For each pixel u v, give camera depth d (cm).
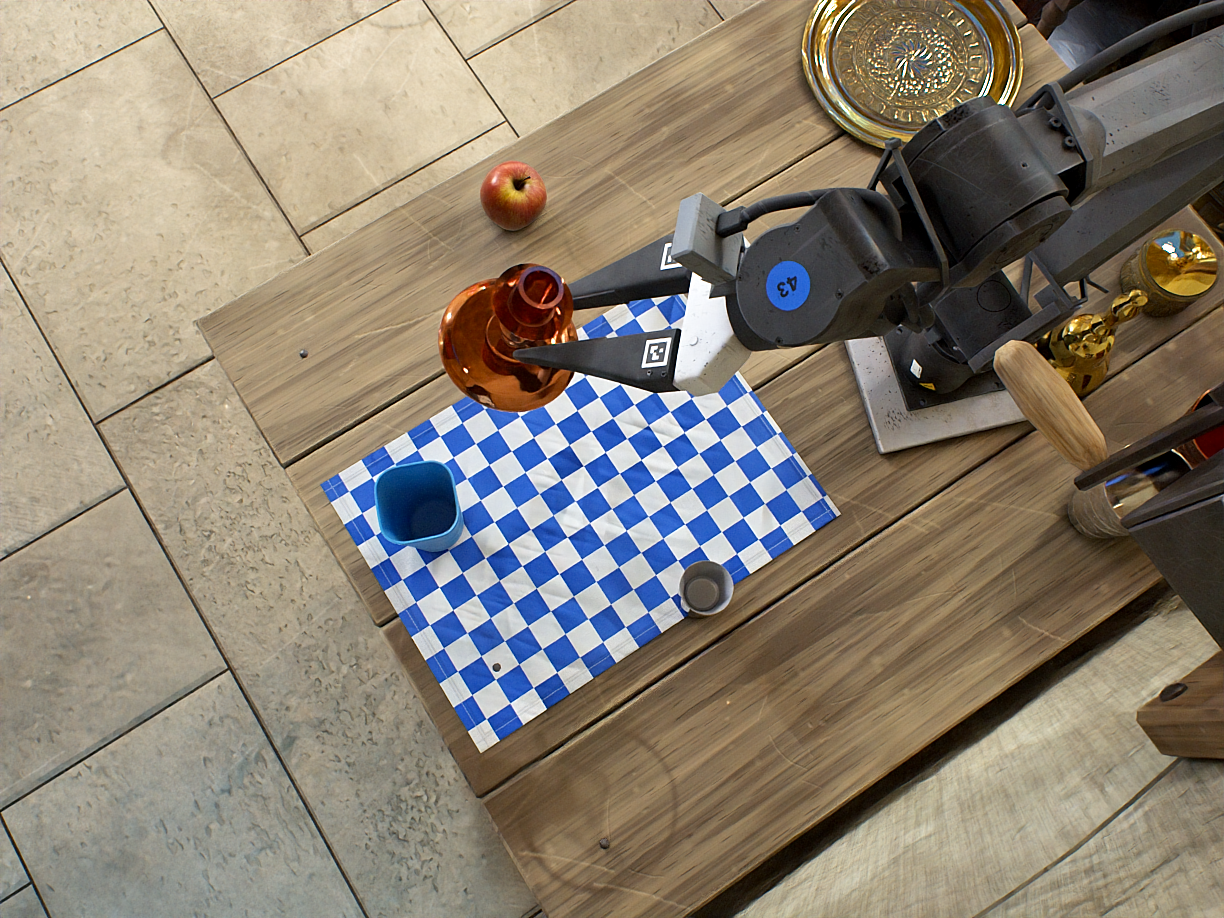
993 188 48.7
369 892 164.3
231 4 203.8
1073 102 51.9
